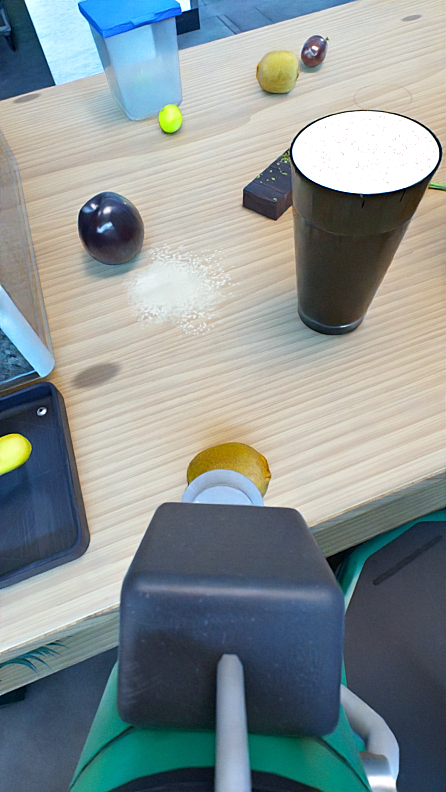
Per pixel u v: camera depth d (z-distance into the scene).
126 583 0.059
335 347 0.359
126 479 0.317
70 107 0.626
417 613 0.754
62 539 0.295
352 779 0.060
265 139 0.532
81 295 0.422
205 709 0.058
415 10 0.679
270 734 0.058
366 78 0.584
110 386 0.362
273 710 0.058
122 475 0.319
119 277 0.430
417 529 0.826
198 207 0.475
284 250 0.426
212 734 0.058
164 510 0.085
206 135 0.550
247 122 0.557
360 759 0.072
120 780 0.055
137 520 0.300
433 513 0.842
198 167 0.515
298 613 0.057
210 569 0.061
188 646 0.057
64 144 0.574
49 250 0.462
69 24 1.830
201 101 0.597
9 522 0.305
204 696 0.058
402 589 0.776
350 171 0.242
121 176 0.521
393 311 0.373
